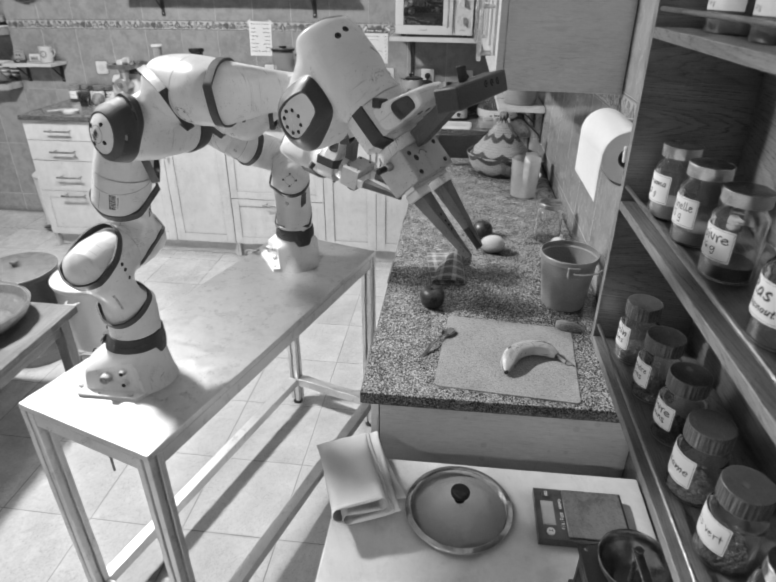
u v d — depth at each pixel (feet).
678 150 2.363
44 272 8.320
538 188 7.751
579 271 4.572
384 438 4.133
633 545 2.798
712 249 1.972
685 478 2.053
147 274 11.516
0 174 14.153
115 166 3.441
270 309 5.387
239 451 7.246
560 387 3.936
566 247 5.010
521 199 7.348
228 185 11.544
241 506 6.485
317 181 11.305
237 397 8.182
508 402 3.803
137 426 3.954
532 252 5.915
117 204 3.574
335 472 3.535
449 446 4.103
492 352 4.298
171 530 4.082
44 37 12.463
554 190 7.562
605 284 2.968
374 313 6.930
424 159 2.381
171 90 2.888
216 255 12.348
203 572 5.743
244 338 4.948
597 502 3.461
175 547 4.163
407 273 5.453
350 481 3.453
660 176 2.447
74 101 12.477
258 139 5.469
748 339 1.537
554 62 4.597
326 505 6.520
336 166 4.588
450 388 3.926
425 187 2.380
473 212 6.910
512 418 3.925
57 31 12.374
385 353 4.283
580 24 4.448
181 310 5.346
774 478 2.177
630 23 4.406
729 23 2.021
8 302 7.370
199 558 5.883
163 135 3.205
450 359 4.212
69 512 4.614
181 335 4.973
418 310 4.847
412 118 2.349
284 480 6.838
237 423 7.703
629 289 2.967
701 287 1.833
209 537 6.111
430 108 2.371
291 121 2.519
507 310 4.867
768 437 2.238
